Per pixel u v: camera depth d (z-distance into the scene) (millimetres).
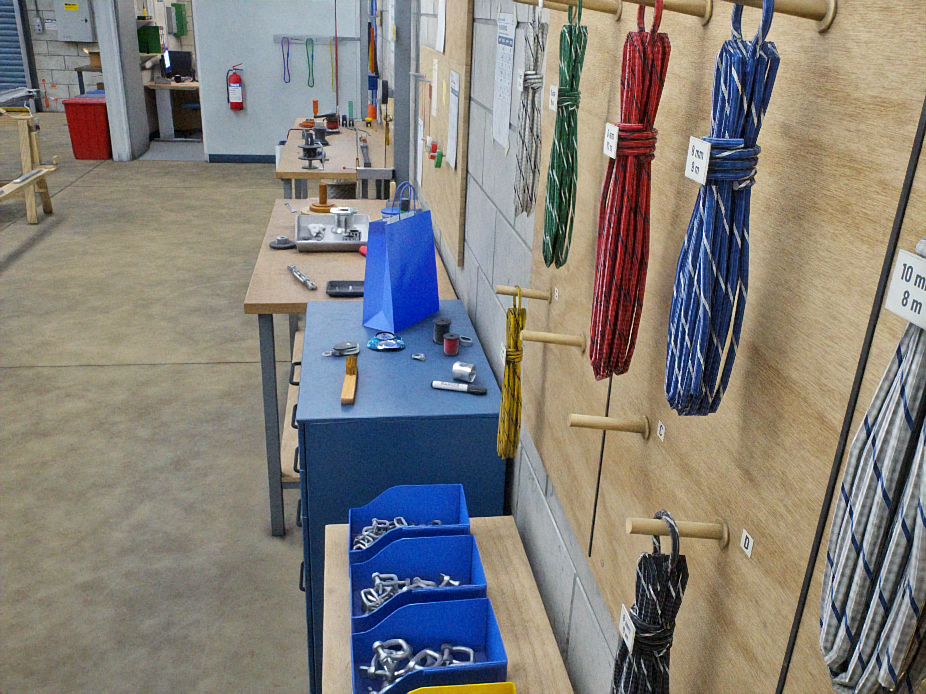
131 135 9445
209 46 9091
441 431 1838
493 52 2063
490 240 2154
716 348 689
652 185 971
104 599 2572
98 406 3780
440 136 3003
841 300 608
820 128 630
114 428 3593
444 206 2927
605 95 1135
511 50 1839
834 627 490
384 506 1722
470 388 1921
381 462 1848
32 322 4713
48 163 6709
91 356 4301
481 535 1758
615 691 911
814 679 653
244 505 3082
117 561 2748
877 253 566
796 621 674
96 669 2304
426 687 1203
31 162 6600
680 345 705
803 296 658
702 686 861
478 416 1836
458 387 1926
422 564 1566
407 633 1391
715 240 656
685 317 694
